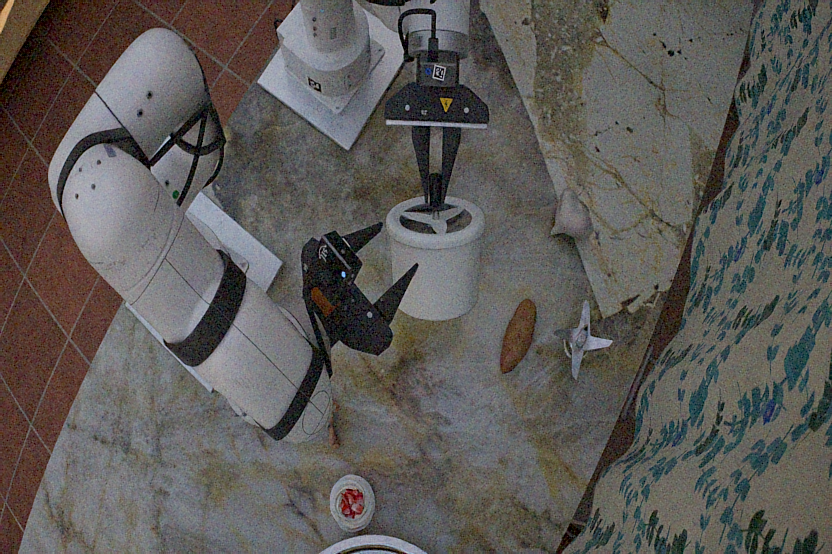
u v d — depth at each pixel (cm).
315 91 97.9
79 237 40.2
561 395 89.6
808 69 65.0
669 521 55.3
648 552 58.0
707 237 88.3
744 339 57.8
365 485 82.6
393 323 91.6
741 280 71.2
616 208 96.3
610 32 104.0
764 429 46.5
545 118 99.6
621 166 98.0
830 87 54.1
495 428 88.4
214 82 188.2
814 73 62.6
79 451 85.7
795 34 75.8
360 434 87.9
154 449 86.5
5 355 166.3
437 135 98.5
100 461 85.6
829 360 37.5
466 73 101.2
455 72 65.4
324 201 95.7
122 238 40.5
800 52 73.9
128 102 46.0
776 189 65.5
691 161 98.7
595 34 103.7
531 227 95.3
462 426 88.4
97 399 87.8
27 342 167.7
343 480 82.7
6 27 173.8
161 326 47.0
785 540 32.2
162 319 46.3
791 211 59.1
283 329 50.4
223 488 85.6
